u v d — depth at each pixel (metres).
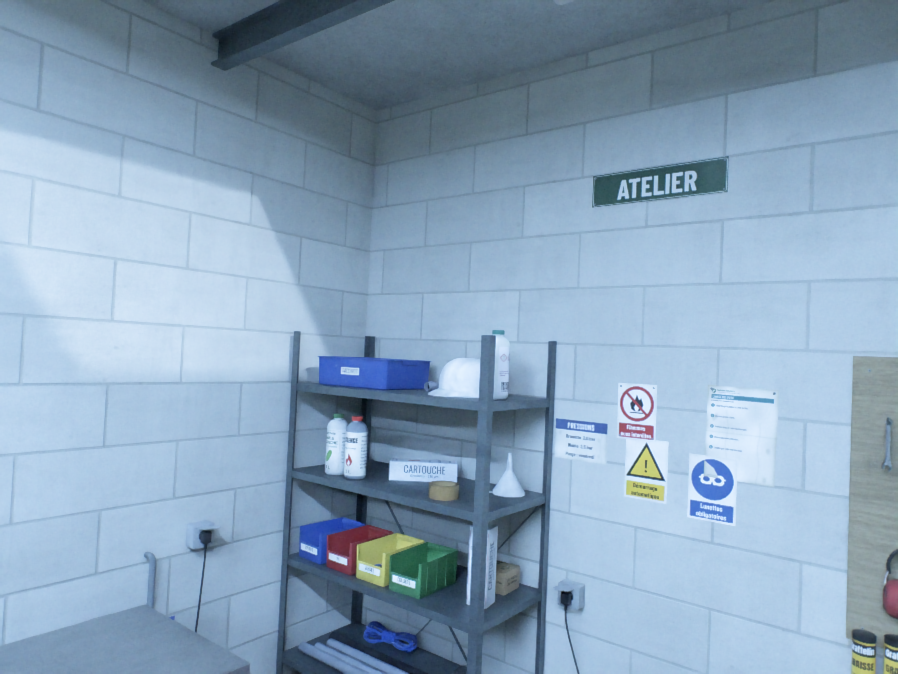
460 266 2.727
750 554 1.973
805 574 1.880
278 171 2.641
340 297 2.925
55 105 1.977
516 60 2.499
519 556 2.476
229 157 2.460
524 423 2.493
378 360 2.479
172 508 2.302
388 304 2.975
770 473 1.948
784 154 1.973
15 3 1.888
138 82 2.178
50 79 1.965
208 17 2.277
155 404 2.246
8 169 1.881
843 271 1.860
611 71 2.343
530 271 2.512
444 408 2.740
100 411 2.099
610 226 2.314
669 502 2.134
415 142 2.923
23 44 1.906
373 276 3.045
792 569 1.901
